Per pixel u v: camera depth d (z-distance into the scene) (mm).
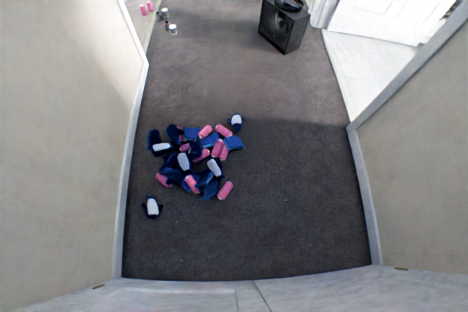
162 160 1124
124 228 986
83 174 712
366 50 1501
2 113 380
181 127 1199
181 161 1062
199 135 1116
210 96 1281
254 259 948
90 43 721
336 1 1337
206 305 590
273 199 1056
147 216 967
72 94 643
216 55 1414
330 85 1339
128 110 1116
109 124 912
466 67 468
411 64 676
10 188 401
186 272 920
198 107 1250
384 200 892
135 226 992
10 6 359
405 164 763
